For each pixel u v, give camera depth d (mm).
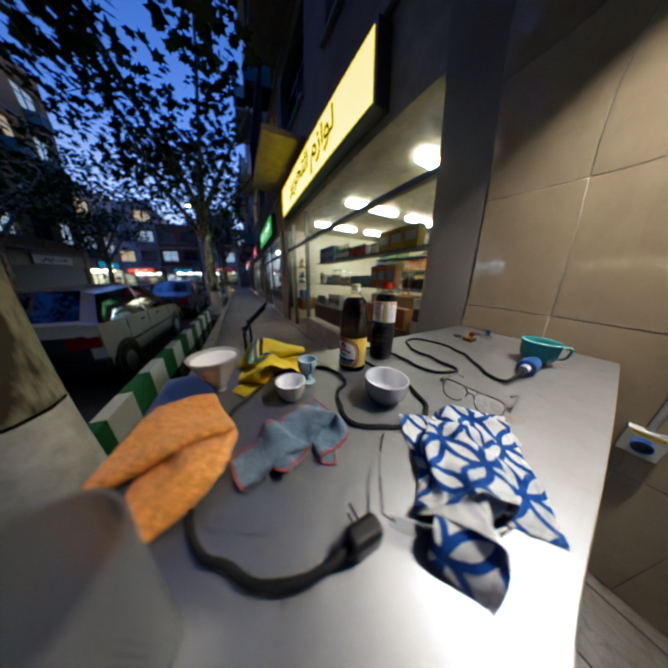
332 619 125
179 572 145
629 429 558
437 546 152
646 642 541
